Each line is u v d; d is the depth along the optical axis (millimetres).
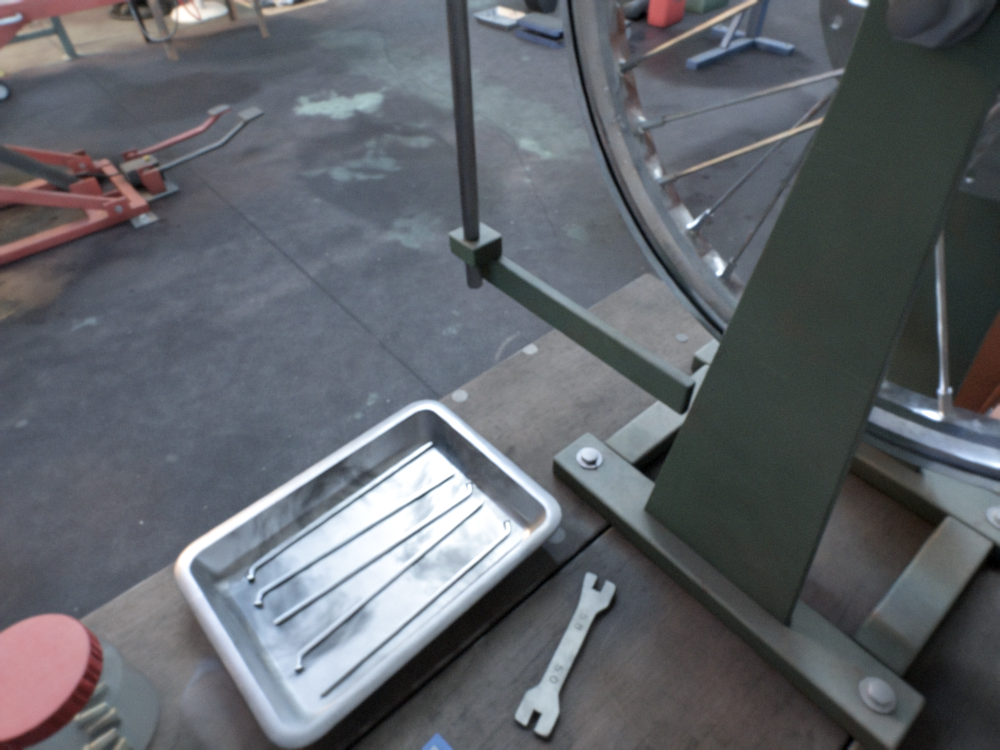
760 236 2128
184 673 389
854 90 209
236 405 1643
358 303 1930
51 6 1797
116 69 3417
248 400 1654
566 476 470
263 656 390
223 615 395
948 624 399
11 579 1311
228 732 365
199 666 392
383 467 490
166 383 1707
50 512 1425
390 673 357
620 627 403
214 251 2151
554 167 2508
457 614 380
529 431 518
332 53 3506
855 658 366
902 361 422
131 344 1823
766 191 2335
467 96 354
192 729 367
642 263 2037
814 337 266
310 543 447
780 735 357
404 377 1699
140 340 1835
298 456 1519
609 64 379
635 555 438
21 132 2874
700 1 3778
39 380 1728
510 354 1752
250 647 391
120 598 425
